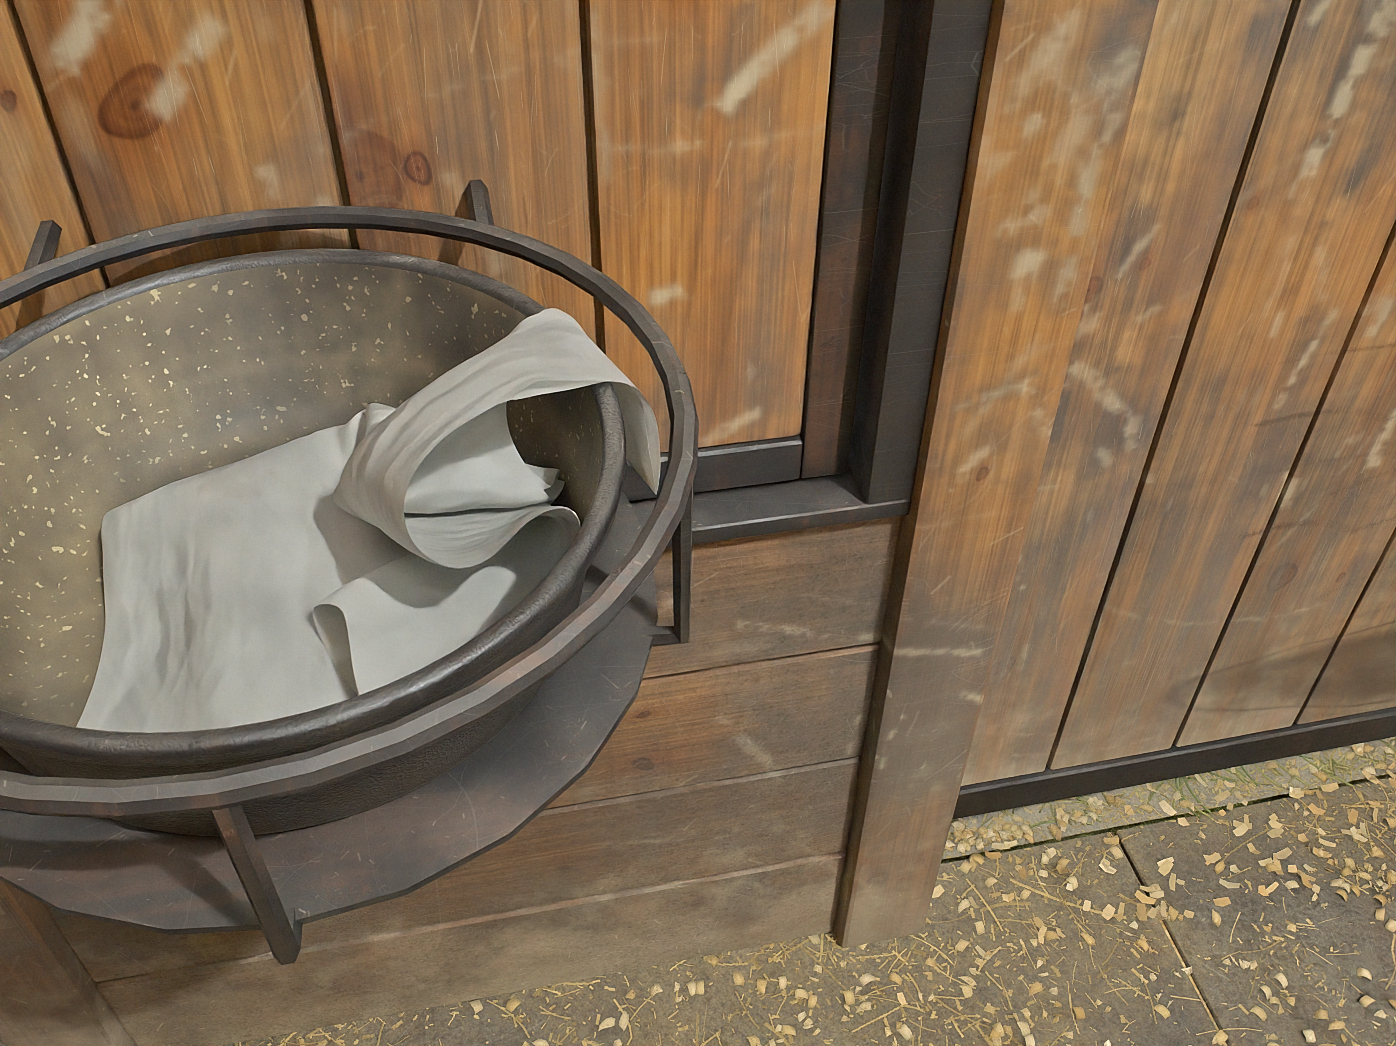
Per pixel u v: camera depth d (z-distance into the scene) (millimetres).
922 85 660
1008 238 723
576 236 714
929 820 1131
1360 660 1306
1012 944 1270
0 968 991
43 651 553
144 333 622
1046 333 777
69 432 607
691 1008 1216
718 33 652
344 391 670
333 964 1123
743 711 1001
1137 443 1014
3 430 576
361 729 441
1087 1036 1199
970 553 900
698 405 814
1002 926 1285
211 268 627
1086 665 1206
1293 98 824
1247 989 1235
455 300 629
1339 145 858
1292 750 1387
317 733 416
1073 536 1075
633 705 967
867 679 1007
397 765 476
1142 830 1372
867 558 910
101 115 613
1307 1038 1195
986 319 760
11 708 517
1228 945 1270
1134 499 1068
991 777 1304
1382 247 929
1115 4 639
